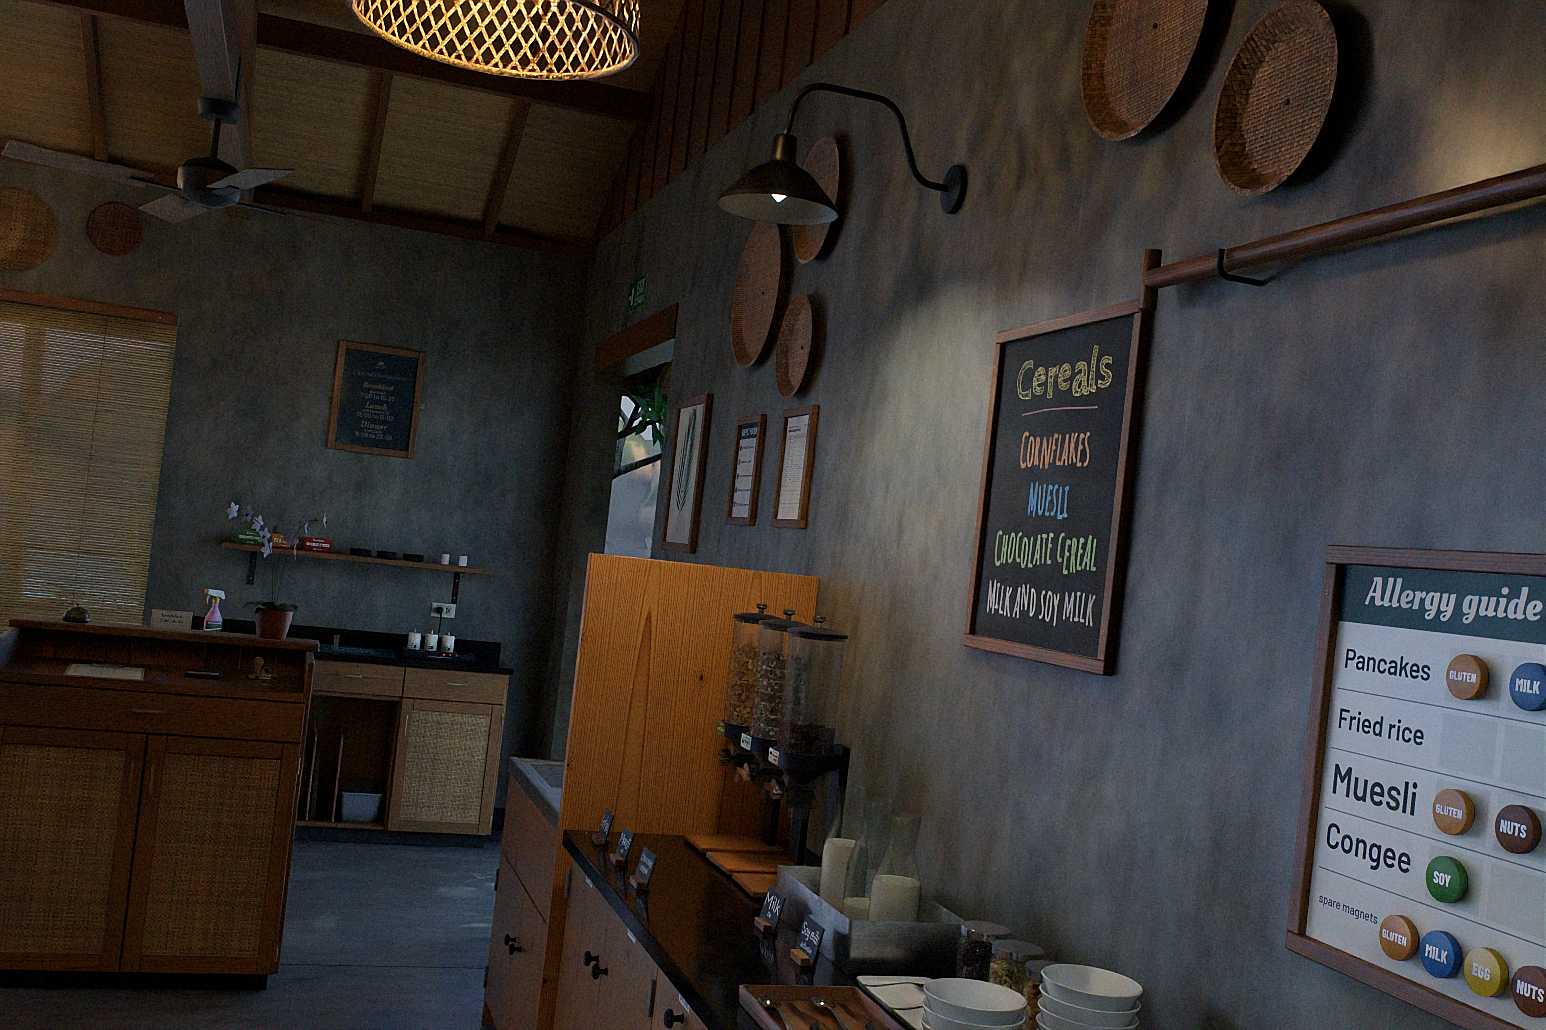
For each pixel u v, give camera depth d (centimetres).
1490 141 182.9
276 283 732.7
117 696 458.7
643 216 662.6
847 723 362.8
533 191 746.3
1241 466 223.6
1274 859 206.2
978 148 327.6
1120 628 250.5
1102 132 267.7
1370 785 188.9
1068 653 264.1
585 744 373.6
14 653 478.1
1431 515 185.3
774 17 496.0
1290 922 198.7
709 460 510.9
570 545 741.4
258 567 732.2
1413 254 193.6
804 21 462.9
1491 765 170.8
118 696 458.8
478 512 764.7
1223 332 231.9
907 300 356.8
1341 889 191.8
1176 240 247.6
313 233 737.7
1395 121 199.7
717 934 283.0
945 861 303.4
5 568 692.4
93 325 702.2
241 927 471.4
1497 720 170.7
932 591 324.3
